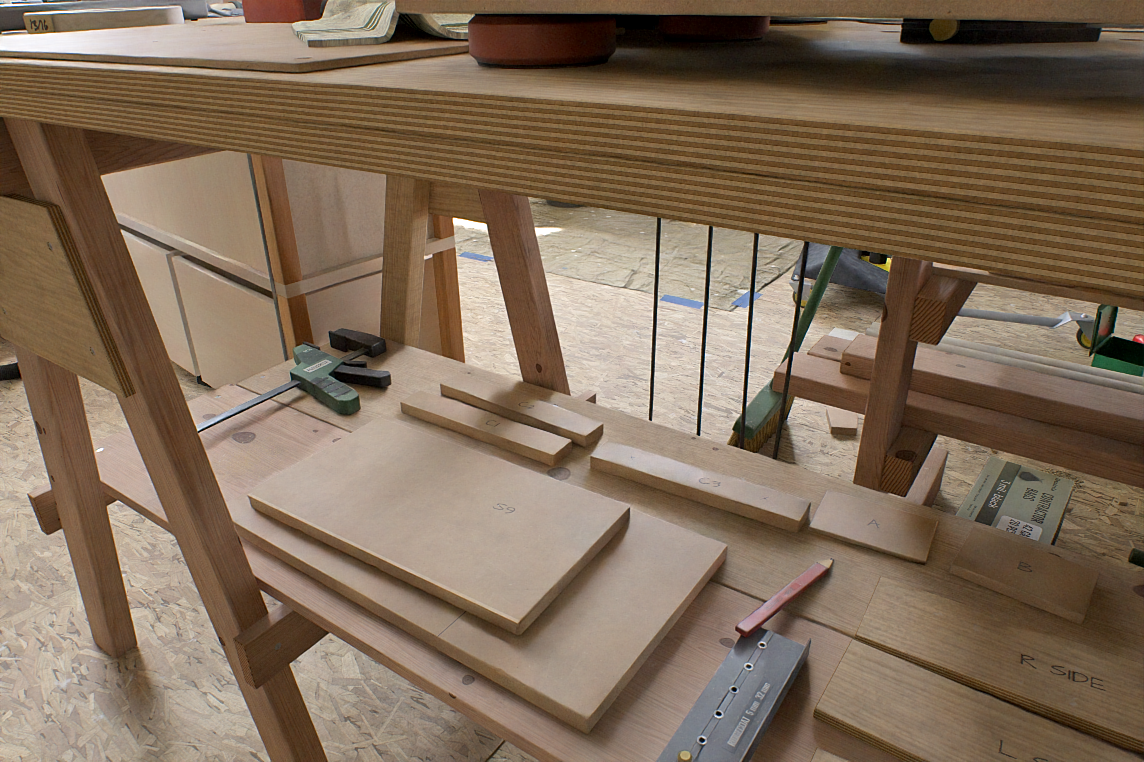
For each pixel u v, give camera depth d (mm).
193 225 1644
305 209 1434
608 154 280
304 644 872
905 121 228
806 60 399
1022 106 253
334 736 1054
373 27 531
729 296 2480
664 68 371
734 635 778
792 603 816
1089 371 1255
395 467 989
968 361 1210
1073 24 492
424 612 787
